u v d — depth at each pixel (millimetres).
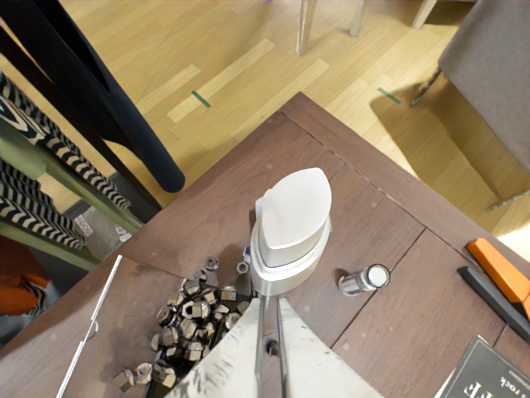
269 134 628
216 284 519
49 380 464
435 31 1843
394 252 543
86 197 633
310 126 637
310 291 517
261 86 1674
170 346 358
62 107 674
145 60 1729
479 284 500
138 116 586
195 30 1819
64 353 478
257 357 101
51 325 492
